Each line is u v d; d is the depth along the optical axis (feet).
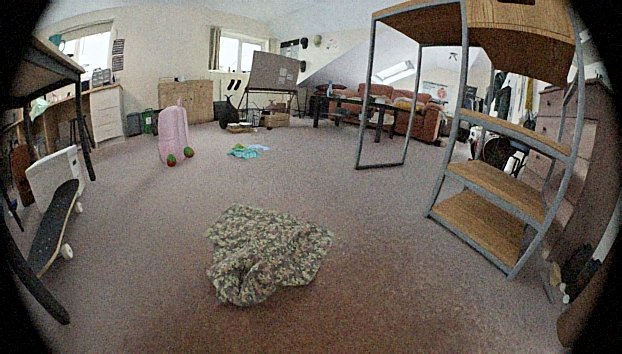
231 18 7.925
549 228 1.148
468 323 0.812
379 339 0.877
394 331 0.919
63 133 2.928
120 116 4.518
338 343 0.872
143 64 5.493
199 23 6.705
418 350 0.743
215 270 1.235
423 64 12.154
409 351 0.753
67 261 0.619
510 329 0.555
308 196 2.601
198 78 8.258
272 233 1.829
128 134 6.147
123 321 0.587
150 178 2.599
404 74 14.802
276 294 1.204
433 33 2.332
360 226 2.053
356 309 1.116
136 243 1.305
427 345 0.760
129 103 5.704
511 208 1.129
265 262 1.306
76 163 1.613
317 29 8.835
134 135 5.920
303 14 8.130
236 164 3.499
